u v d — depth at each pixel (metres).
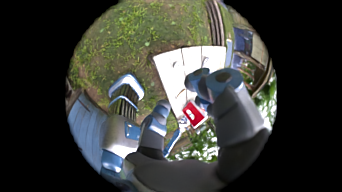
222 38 0.620
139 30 0.435
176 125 3.015
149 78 0.973
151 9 0.227
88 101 0.386
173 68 0.269
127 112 0.453
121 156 0.149
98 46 0.228
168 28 0.556
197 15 0.409
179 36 0.697
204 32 0.725
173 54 0.226
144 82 0.973
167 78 0.289
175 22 0.502
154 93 1.206
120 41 0.404
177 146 2.720
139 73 0.842
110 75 0.602
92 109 0.446
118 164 0.089
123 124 0.293
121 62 0.602
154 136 0.051
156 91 1.199
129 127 0.328
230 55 1.010
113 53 0.457
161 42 0.684
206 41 0.863
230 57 1.064
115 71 0.621
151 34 0.546
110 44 0.345
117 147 0.155
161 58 0.218
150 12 0.268
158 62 0.223
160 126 0.068
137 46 0.582
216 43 0.865
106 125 0.217
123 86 0.577
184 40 0.770
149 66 0.849
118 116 0.302
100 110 0.664
